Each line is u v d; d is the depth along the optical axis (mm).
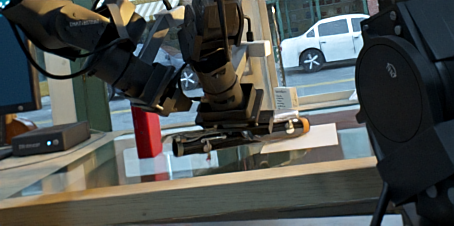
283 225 542
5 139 3403
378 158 357
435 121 304
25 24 720
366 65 359
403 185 323
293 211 713
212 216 727
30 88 1146
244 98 837
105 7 793
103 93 3619
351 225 514
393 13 339
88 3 3665
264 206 689
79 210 730
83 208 729
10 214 746
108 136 1277
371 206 696
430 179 305
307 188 681
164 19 814
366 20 370
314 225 529
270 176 695
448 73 319
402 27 334
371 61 353
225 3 726
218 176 737
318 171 684
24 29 727
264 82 3441
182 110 800
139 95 786
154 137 953
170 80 801
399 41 328
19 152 1167
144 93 764
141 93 763
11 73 1154
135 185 759
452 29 335
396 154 328
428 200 328
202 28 738
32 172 974
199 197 703
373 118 359
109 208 723
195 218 731
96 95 3627
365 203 698
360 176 670
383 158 338
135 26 801
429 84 308
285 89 3032
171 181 750
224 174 743
